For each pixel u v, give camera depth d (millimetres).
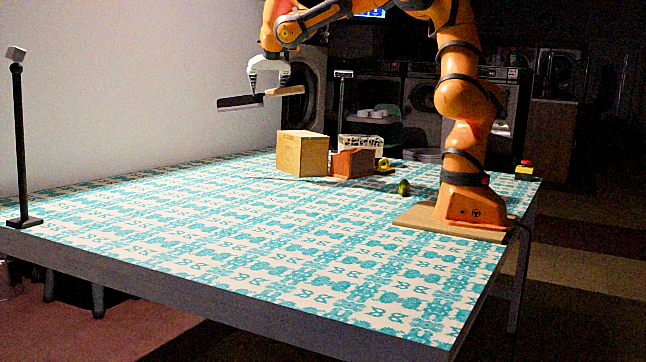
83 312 2417
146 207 1493
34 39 1513
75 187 1667
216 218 1429
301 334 940
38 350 2079
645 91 10361
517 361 2219
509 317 2413
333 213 1548
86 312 2419
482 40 11460
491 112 1456
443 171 1489
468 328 1028
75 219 1345
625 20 10306
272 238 1293
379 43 7560
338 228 1405
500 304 2777
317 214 1527
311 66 3785
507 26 11240
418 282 1073
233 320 1003
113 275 1128
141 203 1531
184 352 2141
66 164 1672
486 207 1437
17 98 1212
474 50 1409
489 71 6320
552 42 10888
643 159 8737
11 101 1478
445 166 1486
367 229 1412
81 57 1664
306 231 1364
